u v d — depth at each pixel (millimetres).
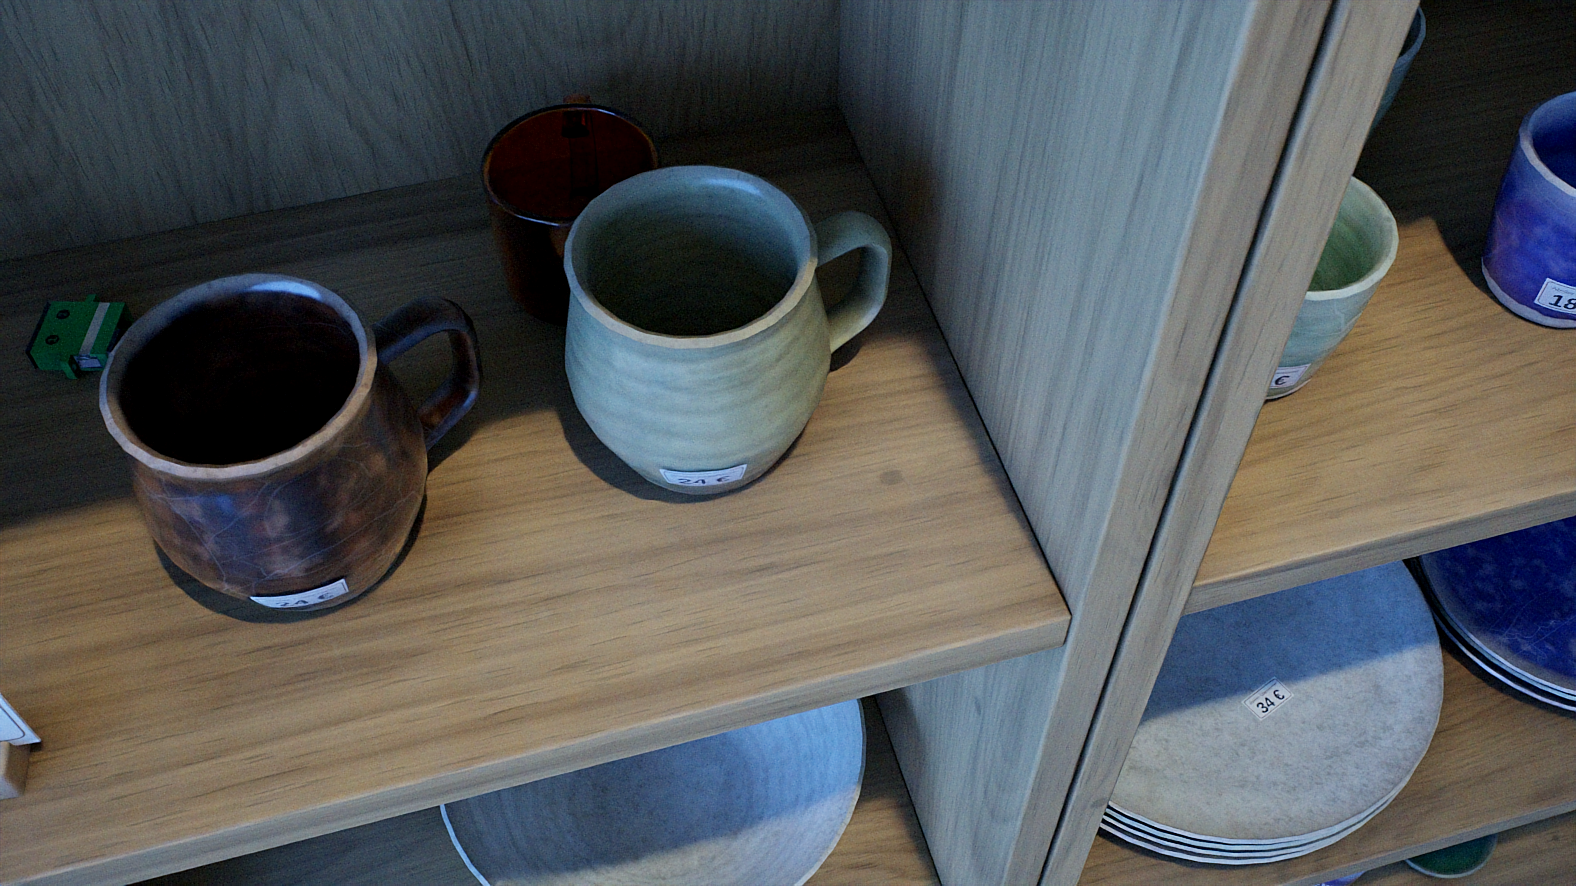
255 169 595
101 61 541
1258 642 858
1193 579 495
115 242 600
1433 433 541
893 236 602
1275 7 306
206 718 474
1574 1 693
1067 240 428
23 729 448
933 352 565
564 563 508
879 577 505
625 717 474
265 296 469
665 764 836
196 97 562
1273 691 838
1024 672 566
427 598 500
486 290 584
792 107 645
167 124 568
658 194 497
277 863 813
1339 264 541
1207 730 824
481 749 467
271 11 544
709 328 549
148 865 455
